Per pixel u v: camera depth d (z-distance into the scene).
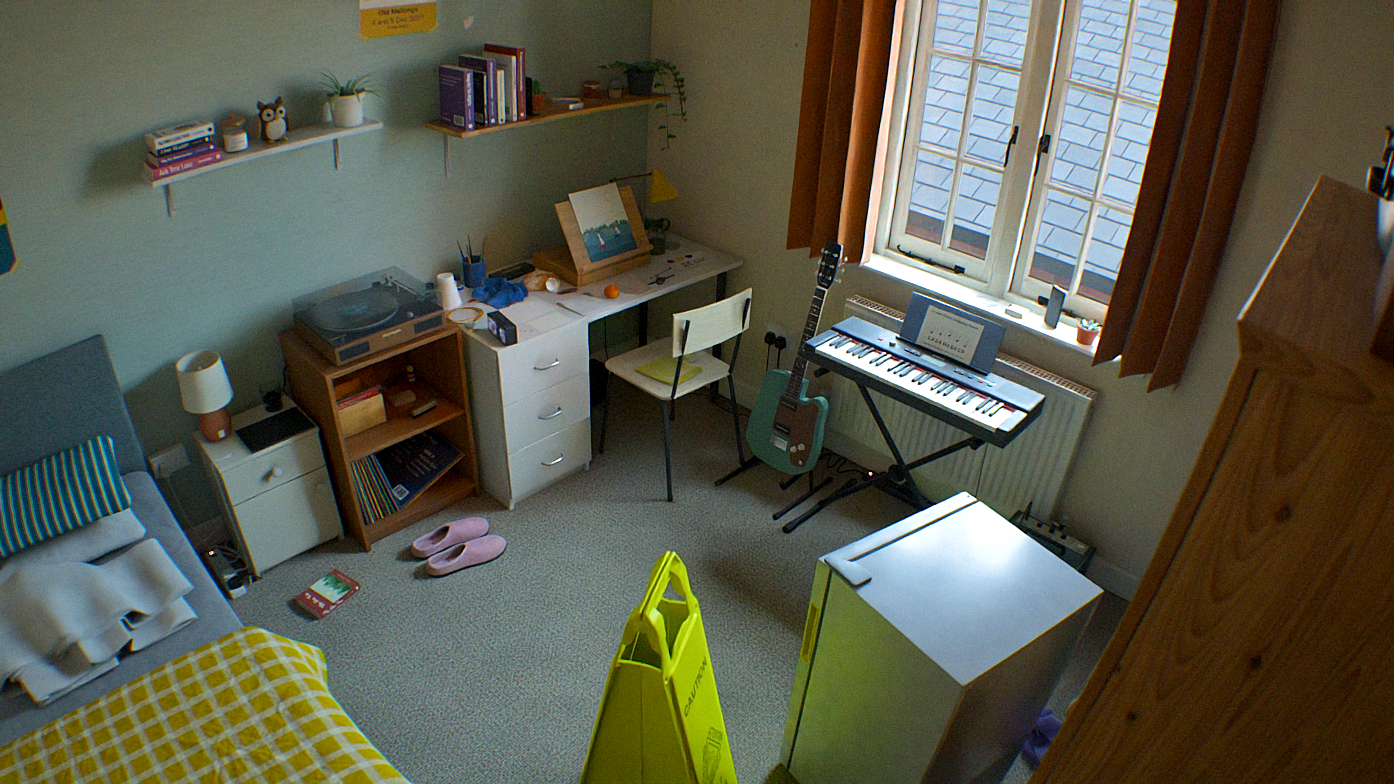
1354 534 0.559
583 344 3.134
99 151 2.028
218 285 2.546
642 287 3.288
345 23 2.488
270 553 2.737
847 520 3.292
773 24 3.069
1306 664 0.620
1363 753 0.590
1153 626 0.728
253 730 1.576
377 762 1.575
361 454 2.776
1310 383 0.545
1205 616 0.685
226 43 2.206
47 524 1.821
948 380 2.728
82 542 1.944
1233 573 0.653
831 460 3.637
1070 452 2.798
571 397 3.203
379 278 3.037
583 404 3.270
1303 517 0.590
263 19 2.263
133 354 2.384
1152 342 2.484
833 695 1.955
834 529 3.241
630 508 3.286
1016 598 1.764
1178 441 2.600
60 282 2.083
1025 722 1.989
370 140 2.765
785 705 2.496
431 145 2.962
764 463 3.593
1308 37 1.831
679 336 2.986
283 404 2.809
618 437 3.699
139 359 2.408
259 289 2.674
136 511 2.214
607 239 3.331
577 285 3.274
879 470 3.552
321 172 2.675
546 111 3.063
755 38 3.151
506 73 2.839
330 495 2.855
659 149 3.736
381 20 2.580
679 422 3.829
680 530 3.191
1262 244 2.178
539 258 3.383
